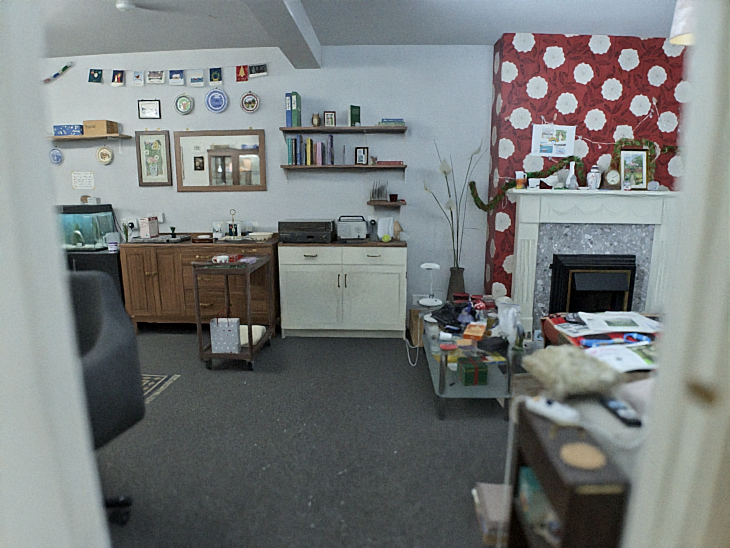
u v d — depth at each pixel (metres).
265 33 3.351
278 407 2.602
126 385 1.480
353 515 1.734
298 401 2.677
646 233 3.548
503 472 1.995
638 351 2.088
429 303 3.268
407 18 3.056
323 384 2.909
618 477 1.012
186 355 3.388
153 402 2.639
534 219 3.471
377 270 3.629
